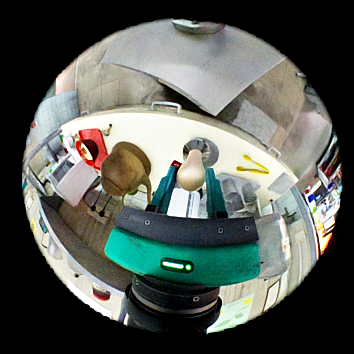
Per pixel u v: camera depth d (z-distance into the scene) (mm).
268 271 107
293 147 670
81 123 200
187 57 100
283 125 557
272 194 382
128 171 251
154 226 52
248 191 317
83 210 324
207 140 232
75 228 222
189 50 77
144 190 518
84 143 208
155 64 119
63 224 158
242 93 528
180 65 125
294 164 851
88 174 381
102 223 335
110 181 219
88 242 220
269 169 267
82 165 317
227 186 317
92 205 334
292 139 601
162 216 58
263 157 240
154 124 231
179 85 180
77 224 246
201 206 520
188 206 327
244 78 115
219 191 87
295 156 743
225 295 148
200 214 530
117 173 229
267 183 326
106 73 331
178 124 225
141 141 278
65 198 202
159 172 381
